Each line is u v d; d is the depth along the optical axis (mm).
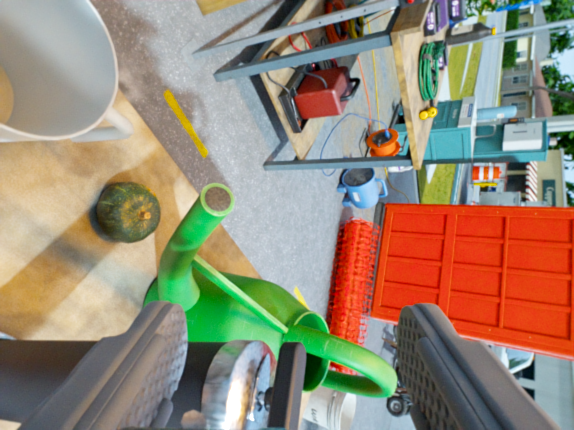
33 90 317
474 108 3804
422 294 3370
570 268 2877
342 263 2909
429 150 4064
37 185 358
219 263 595
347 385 514
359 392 492
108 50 261
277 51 1701
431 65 1549
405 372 116
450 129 3763
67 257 387
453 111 3911
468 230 3337
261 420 186
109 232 397
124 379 83
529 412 71
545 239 3019
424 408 100
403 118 4443
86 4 244
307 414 2455
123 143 435
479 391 77
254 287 431
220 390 169
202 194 202
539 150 3588
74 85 288
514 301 2988
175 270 313
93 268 412
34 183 356
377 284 3593
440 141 3919
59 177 375
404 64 1294
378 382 388
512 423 68
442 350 92
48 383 219
